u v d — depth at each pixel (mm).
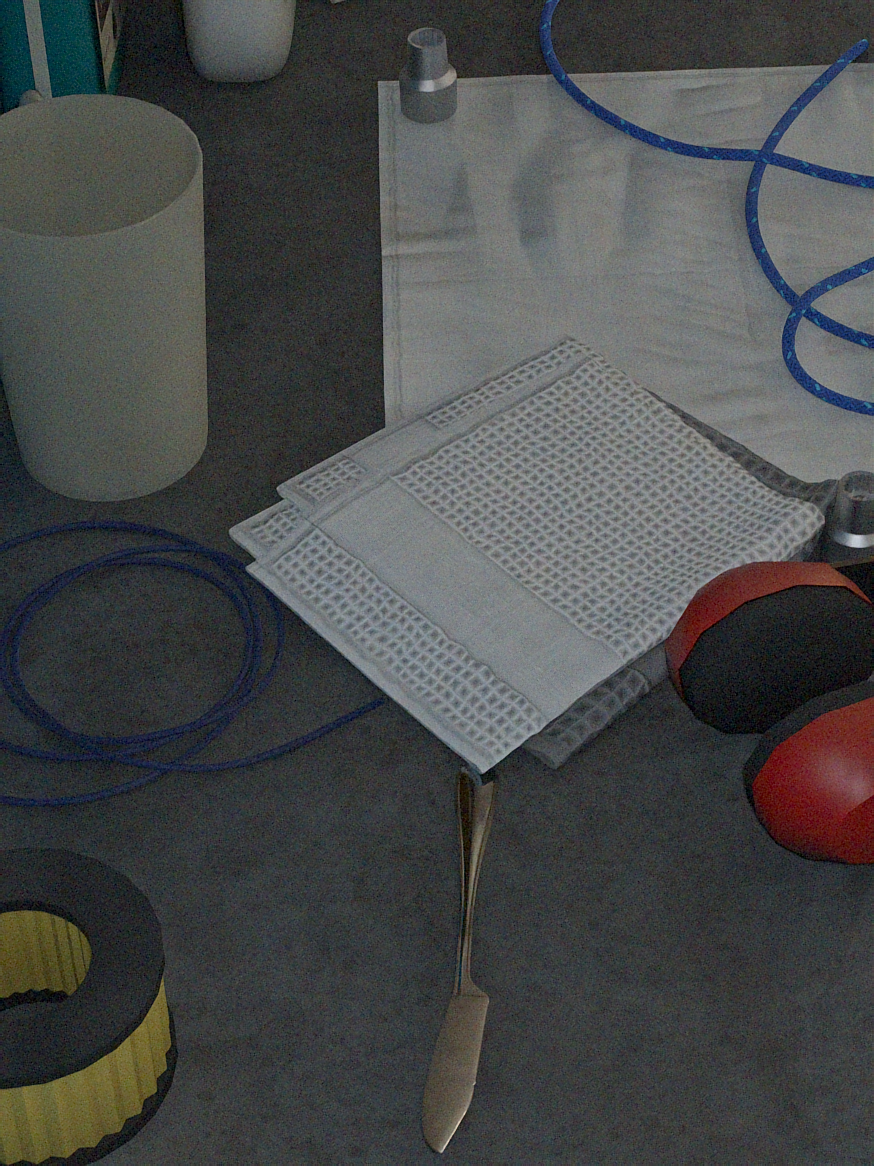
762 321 1423
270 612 1286
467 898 1158
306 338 1424
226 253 1475
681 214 1488
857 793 1121
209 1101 1096
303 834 1192
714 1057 1105
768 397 1382
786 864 1173
